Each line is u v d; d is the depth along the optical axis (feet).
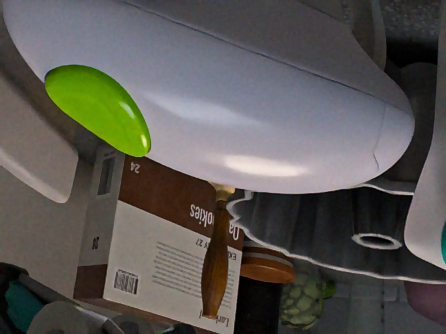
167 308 2.552
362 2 1.272
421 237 1.185
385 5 1.488
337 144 1.086
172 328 0.421
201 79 0.993
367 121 1.099
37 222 2.707
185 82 0.991
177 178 2.647
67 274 2.843
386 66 1.560
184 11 0.997
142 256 2.498
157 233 2.555
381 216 1.757
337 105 1.066
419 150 1.462
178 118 1.012
